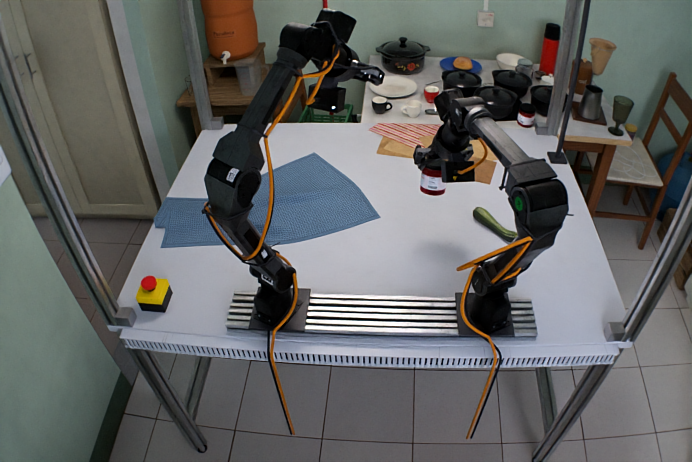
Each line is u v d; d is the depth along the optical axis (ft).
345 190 5.098
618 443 5.565
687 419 5.649
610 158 6.482
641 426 5.692
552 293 4.050
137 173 8.065
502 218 4.746
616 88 7.963
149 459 5.669
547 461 5.516
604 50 5.704
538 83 7.245
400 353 3.713
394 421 6.081
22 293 4.196
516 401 6.178
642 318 3.446
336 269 4.337
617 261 7.893
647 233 7.799
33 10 6.038
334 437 5.943
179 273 4.347
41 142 2.802
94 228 8.910
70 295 5.050
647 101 8.030
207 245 4.591
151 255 4.520
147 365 4.366
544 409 5.323
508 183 2.764
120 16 6.151
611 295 3.994
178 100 7.416
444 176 3.608
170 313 4.019
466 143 3.652
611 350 3.603
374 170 5.346
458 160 3.590
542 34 7.503
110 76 6.812
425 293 4.113
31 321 4.326
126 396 6.262
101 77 6.853
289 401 6.329
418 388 6.417
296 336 3.841
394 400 6.303
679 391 5.989
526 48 7.716
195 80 5.631
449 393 6.337
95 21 6.185
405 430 5.982
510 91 6.414
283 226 4.697
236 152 2.786
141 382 6.515
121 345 6.969
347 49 3.138
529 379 6.406
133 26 6.261
